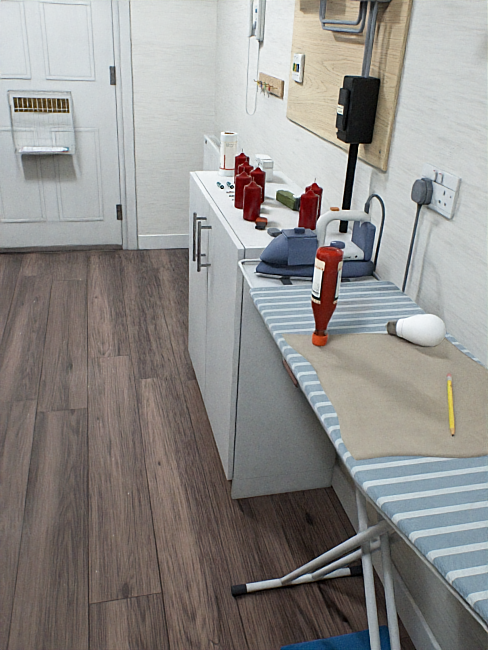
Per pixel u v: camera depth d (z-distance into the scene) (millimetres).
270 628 1548
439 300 1335
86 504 1902
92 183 3691
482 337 1190
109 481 1999
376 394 959
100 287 3377
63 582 1641
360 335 1136
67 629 1518
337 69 1775
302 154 2157
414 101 1386
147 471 2051
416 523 716
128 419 2306
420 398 955
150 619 1554
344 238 1667
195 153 3748
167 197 3834
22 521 1826
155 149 3682
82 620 1542
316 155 2021
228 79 3237
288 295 1285
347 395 952
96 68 3407
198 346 2332
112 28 3376
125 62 3410
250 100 2816
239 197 1851
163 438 2214
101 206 3762
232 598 1622
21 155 3526
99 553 1734
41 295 3247
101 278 3490
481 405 946
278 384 1783
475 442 860
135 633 1517
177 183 3808
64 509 1878
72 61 3364
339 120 1568
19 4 3185
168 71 3497
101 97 3482
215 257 1870
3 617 1539
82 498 1924
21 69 3325
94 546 1755
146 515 1873
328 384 978
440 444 852
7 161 3524
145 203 3820
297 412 1849
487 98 1130
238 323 1659
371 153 1591
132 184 3731
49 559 1706
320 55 1899
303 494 1990
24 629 1512
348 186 1650
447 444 853
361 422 890
